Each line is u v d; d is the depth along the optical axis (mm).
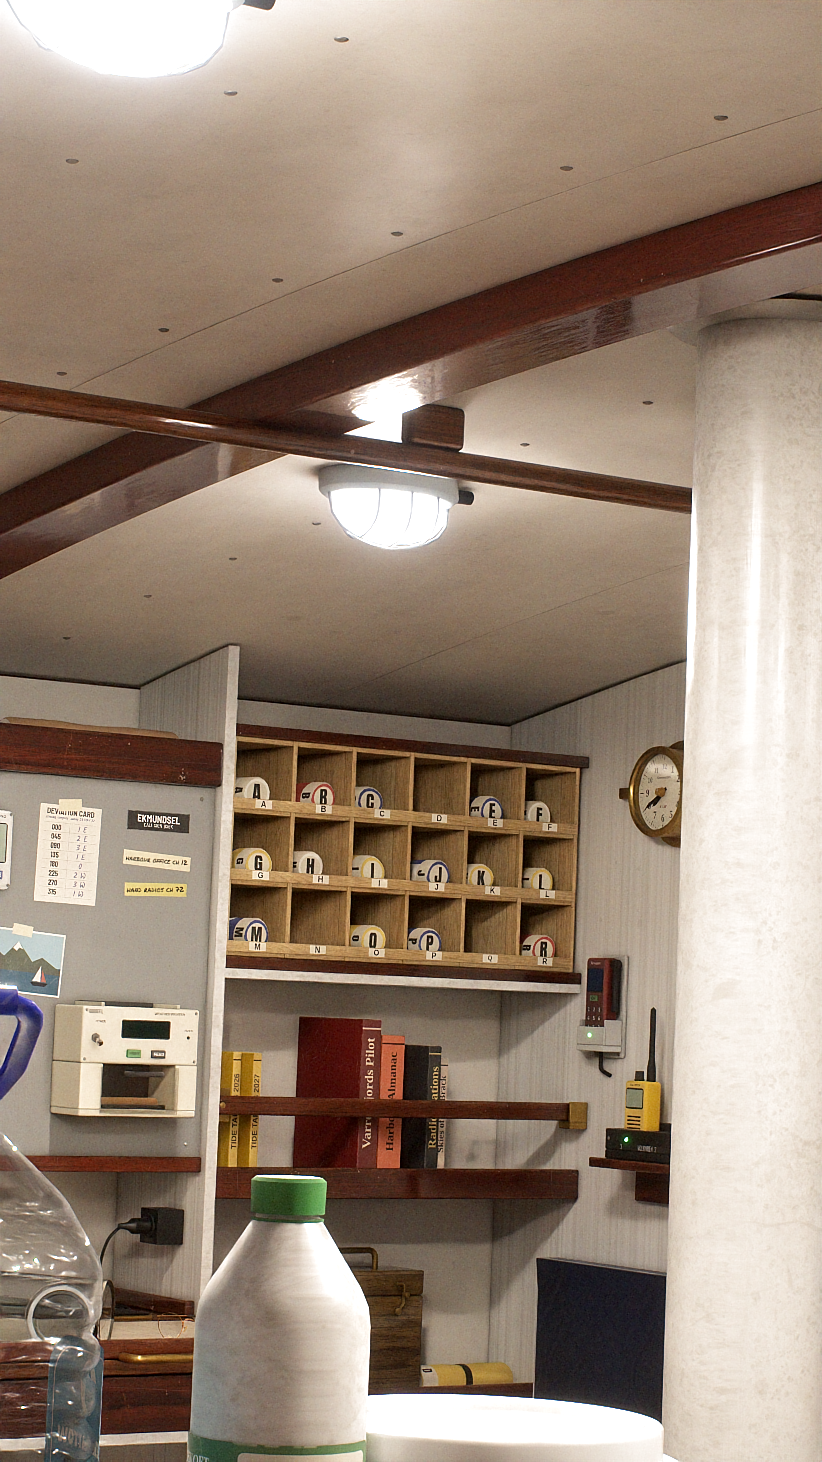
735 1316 3301
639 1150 5207
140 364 3667
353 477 4132
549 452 4092
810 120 2732
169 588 4774
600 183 2958
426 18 2493
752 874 3339
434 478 4181
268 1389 1515
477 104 2723
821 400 3390
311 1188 1551
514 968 5448
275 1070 5444
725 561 3384
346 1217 5509
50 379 3728
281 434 3723
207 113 2774
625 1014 5409
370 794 5321
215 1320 1531
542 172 2927
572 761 5533
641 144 2827
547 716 5666
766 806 3343
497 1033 5702
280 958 5190
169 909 5048
